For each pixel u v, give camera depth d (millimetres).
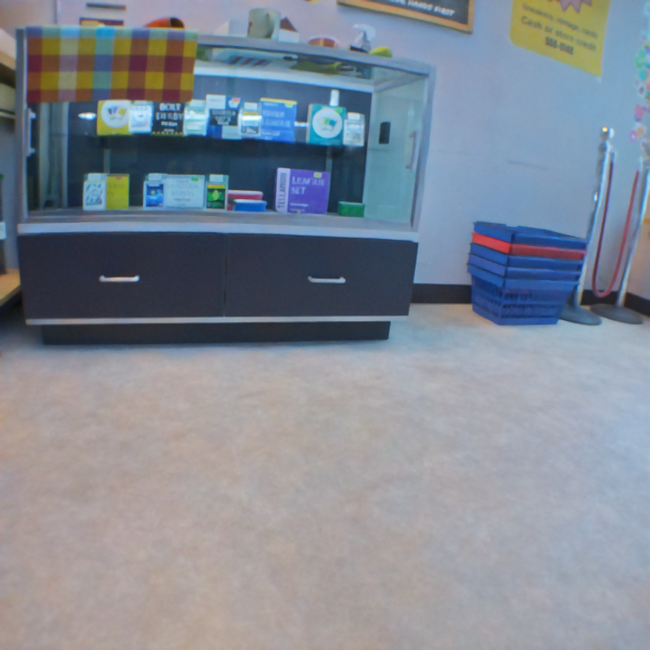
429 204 1946
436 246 2027
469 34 1707
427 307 2052
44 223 1132
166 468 825
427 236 1998
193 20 1438
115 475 782
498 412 1145
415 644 504
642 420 1124
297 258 1348
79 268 1187
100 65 1021
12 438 831
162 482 784
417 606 567
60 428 896
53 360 1204
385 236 1415
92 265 1195
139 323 1357
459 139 1873
